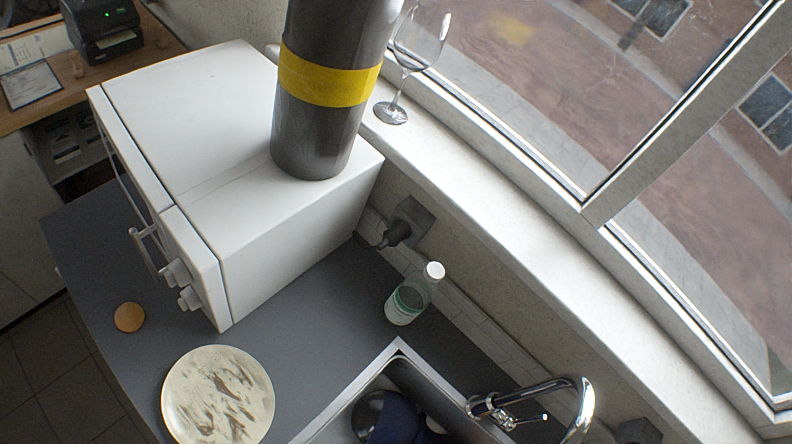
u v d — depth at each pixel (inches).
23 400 36.79
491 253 24.42
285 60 15.20
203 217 17.22
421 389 28.34
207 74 23.63
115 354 20.11
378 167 24.14
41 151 36.21
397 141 24.62
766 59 11.47
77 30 28.16
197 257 16.00
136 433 41.55
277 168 20.56
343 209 24.82
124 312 21.72
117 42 31.14
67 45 32.53
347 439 27.31
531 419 21.90
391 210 29.24
